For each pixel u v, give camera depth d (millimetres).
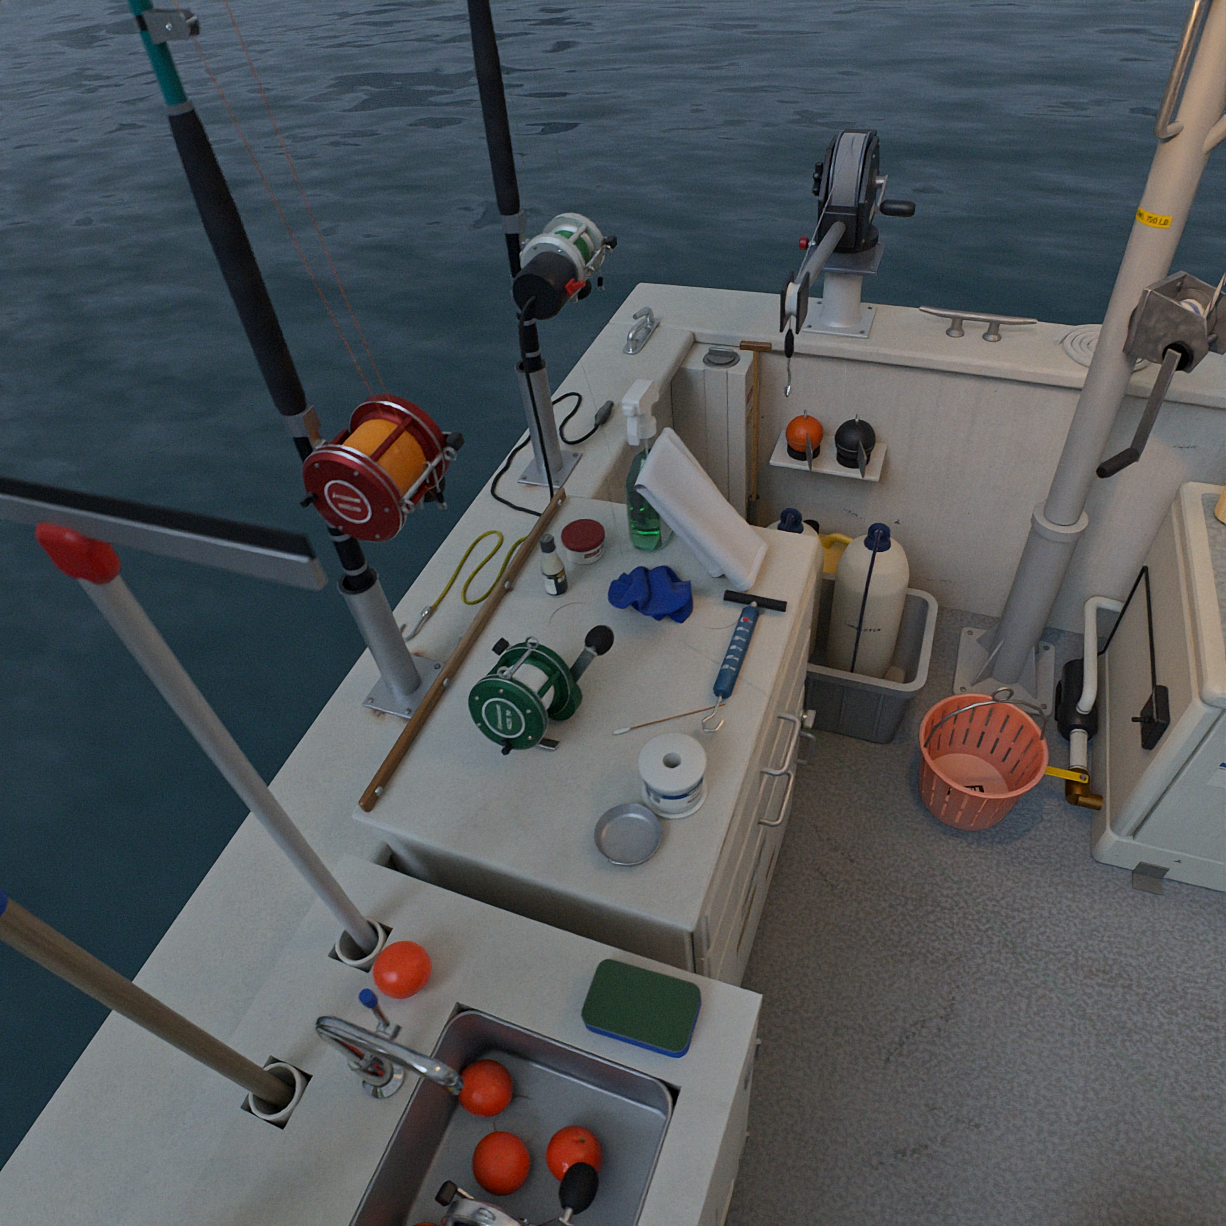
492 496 1566
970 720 2036
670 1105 767
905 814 1883
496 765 1069
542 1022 834
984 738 1911
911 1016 1581
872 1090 1497
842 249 1710
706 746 1058
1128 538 1929
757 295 2016
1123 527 1914
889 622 1852
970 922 1694
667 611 1160
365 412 927
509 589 1287
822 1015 1602
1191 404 1627
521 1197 828
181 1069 902
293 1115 789
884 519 2162
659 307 2018
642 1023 796
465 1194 769
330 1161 758
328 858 1076
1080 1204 1332
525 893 1035
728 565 1194
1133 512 1876
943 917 1709
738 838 1057
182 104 664
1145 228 1273
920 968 1642
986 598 2223
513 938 899
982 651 2166
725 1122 753
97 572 503
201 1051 699
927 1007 1589
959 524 2085
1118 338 1406
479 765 1072
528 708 995
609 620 1223
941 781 1740
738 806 1035
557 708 1088
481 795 1041
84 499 461
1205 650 1357
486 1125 879
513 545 1455
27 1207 813
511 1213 818
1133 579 2004
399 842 1070
